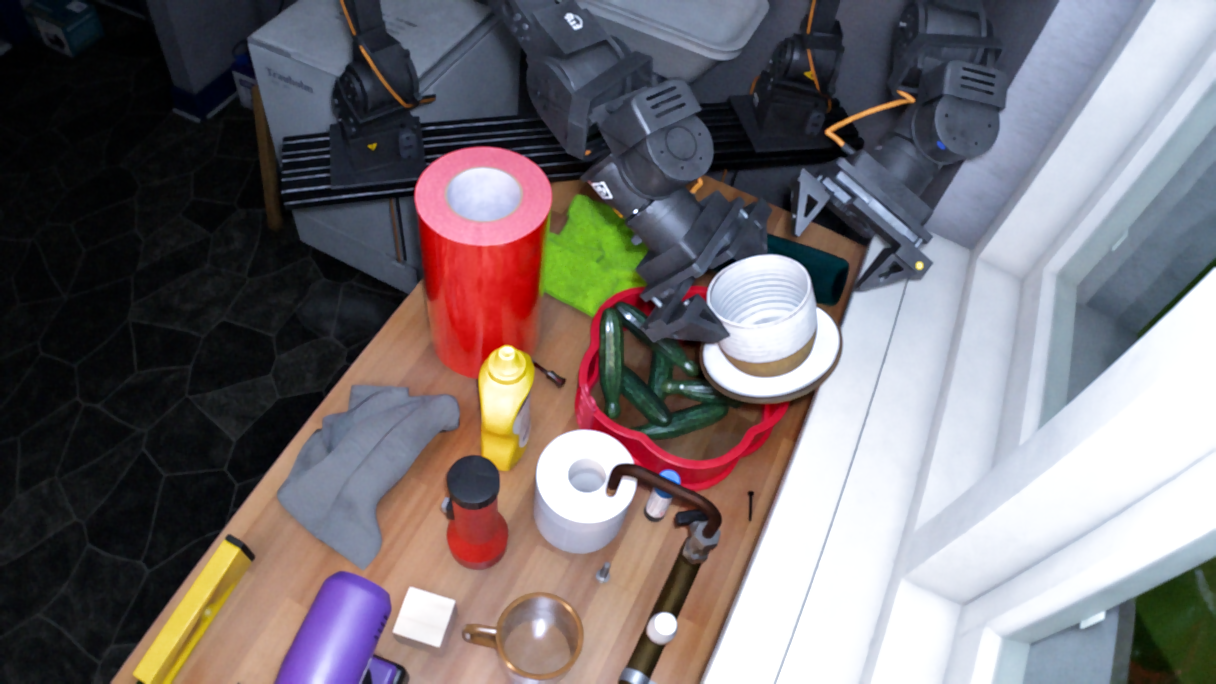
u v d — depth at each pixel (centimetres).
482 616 81.2
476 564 82.1
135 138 232.6
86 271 201.5
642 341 97.7
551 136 119.5
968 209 80.1
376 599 60.1
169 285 202.5
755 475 94.9
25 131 229.4
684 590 76.0
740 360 65.0
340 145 112.1
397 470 86.0
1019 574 50.0
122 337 191.4
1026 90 67.5
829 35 108.3
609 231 112.1
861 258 118.2
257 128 182.1
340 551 82.4
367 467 84.6
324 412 92.5
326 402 93.3
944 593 56.8
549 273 107.3
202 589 73.9
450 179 81.4
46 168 221.3
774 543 61.3
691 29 175.6
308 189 107.4
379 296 209.3
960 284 80.3
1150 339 36.1
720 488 93.4
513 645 79.2
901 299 78.2
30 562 154.9
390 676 70.9
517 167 83.6
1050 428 43.9
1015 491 44.8
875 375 72.1
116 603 153.7
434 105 160.9
